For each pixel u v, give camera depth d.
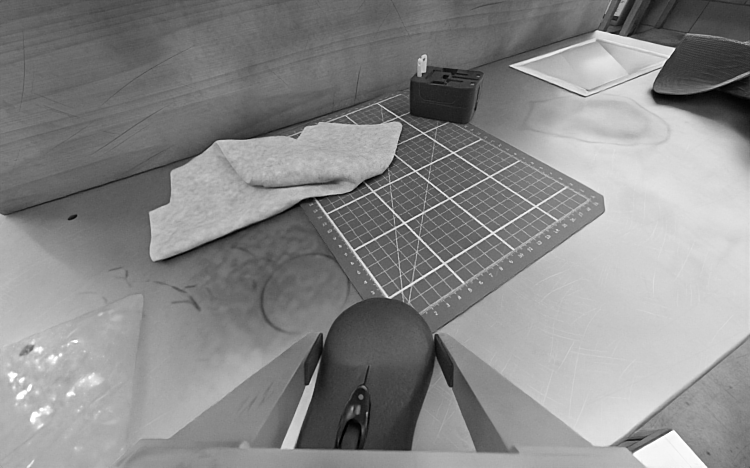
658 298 0.173
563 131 0.296
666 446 0.242
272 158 0.252
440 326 0.170
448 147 0.290
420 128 0.319
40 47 0.221
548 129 0.301
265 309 0.192
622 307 0.171
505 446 0.070
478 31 0.382
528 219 0.219
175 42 0.253
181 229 0.241
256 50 0.285
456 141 0.296
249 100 0.313
